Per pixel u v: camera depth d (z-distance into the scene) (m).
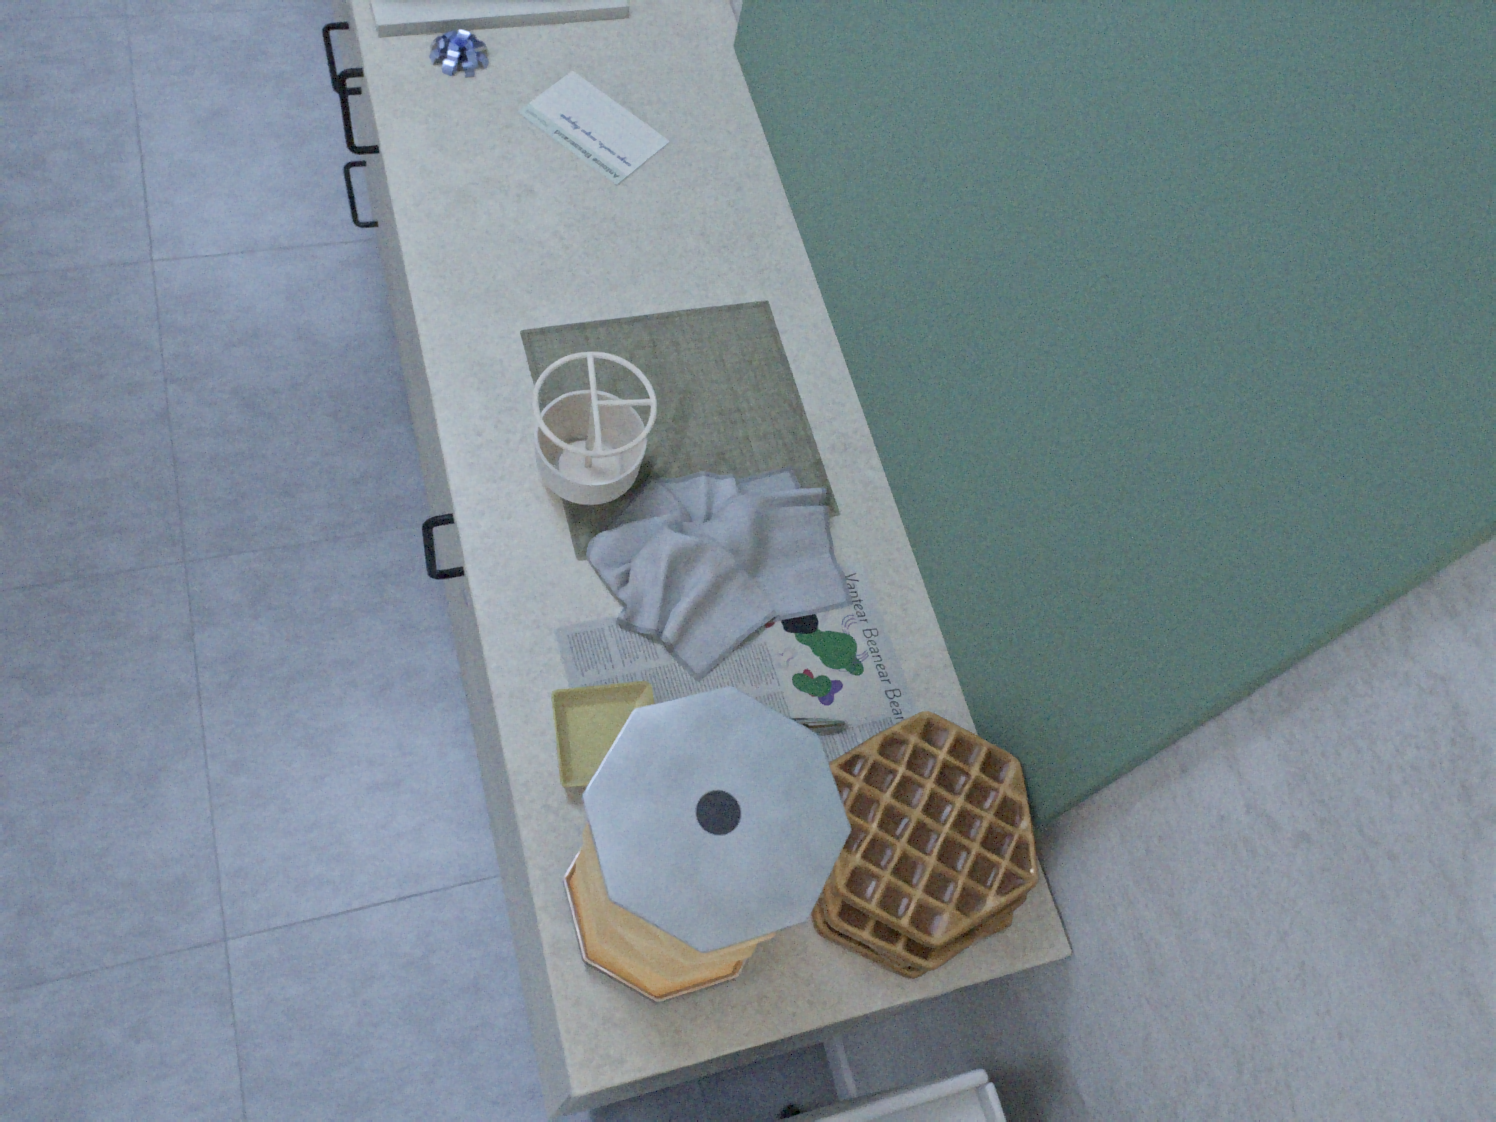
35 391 2.109
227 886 1.830
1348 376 0.651
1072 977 1.103
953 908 1.016
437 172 1.330
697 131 1.420
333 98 2.490
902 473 1.220
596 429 1.087
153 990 1.754
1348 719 0.722
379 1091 1.750
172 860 1.831
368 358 2.250
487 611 1.128
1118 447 0.861
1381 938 0.727
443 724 1.989
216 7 2.537
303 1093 1.733
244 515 2.080
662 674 1.131
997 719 1.112
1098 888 1.032
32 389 2.110
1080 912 1.069
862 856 1.024
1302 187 0.659
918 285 1.116
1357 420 0.650
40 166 2.301
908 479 1.209
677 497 1.210
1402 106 0.591
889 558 1.225
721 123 1.432
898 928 1.006
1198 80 0.722
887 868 1.021
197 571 2.025
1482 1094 0.673
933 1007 1.444
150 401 2.139
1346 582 0.677
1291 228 0.672
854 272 1.249
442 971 1.832
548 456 1.191
